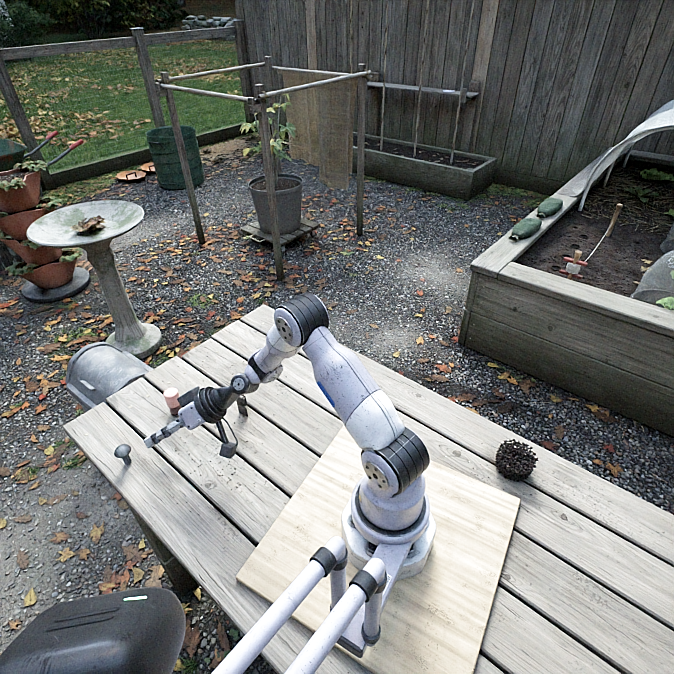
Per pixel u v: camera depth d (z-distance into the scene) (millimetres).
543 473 829
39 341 2538
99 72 11284
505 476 819
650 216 2671
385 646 609
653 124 2571
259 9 5155
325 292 2869
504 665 598
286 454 879
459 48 3959
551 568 695
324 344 596
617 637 619
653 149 3409
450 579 675
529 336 2101
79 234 2040
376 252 3280
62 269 2858
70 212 2156
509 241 2273
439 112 4357
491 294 2126
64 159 5213
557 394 2105
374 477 586
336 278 3000
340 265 3144
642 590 666
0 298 2909
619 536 740
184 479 843
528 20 3530
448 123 4351
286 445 896
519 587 674
